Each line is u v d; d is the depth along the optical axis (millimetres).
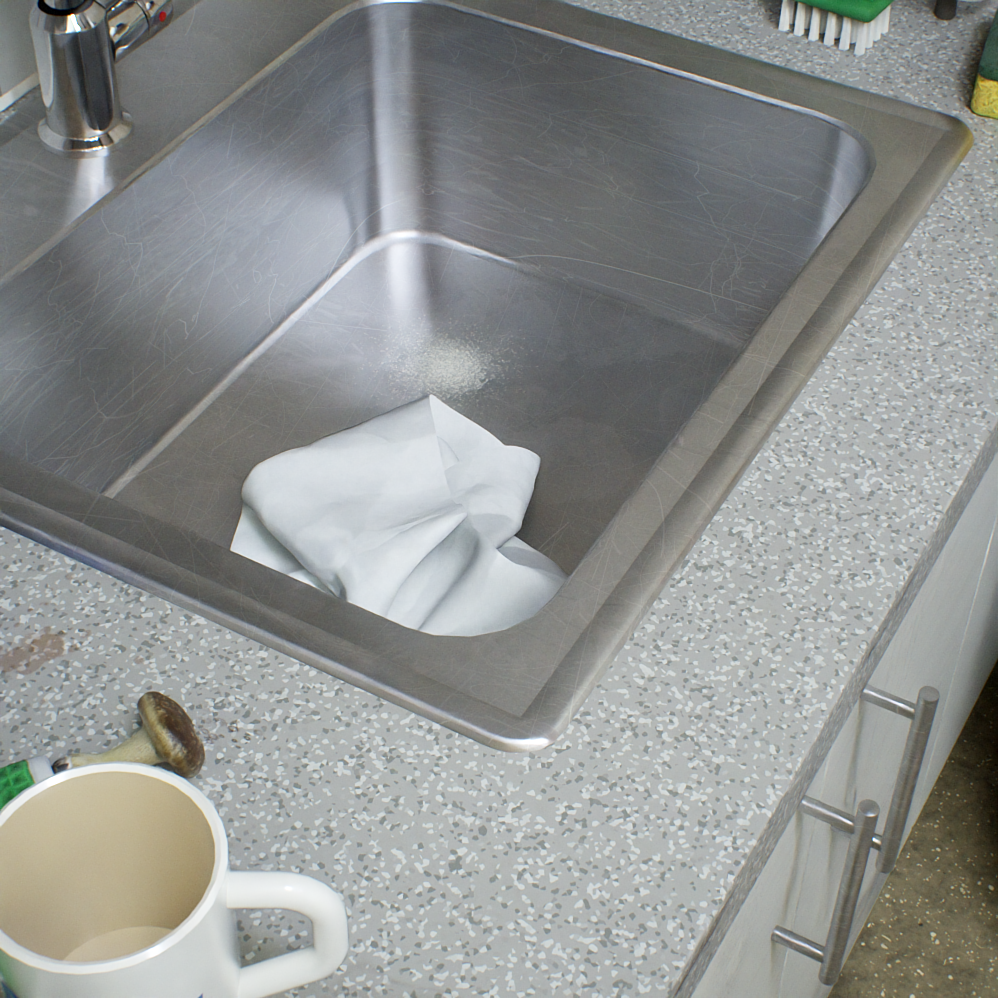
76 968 578
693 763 759
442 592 1032
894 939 1752
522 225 1257
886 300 979
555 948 697
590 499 1115
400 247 1291
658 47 1152
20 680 786
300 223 1212
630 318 1238
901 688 1260
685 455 888
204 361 1163
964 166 1068
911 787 1132
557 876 720
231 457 1137
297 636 801
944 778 1888
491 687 784
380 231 1292
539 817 739
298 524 1040
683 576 834
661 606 821
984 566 1433
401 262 1279
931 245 1013
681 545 843
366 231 1284
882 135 1086
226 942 622
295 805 742
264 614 809
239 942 697
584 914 708
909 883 1797
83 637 804
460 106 1228
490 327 1230
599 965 692
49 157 1059
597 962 693
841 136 1098
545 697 779
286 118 1162
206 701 780
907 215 1026
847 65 1144
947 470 886
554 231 1246
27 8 1090
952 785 1882
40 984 587
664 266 1218
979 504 1278
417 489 1073
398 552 999
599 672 791
